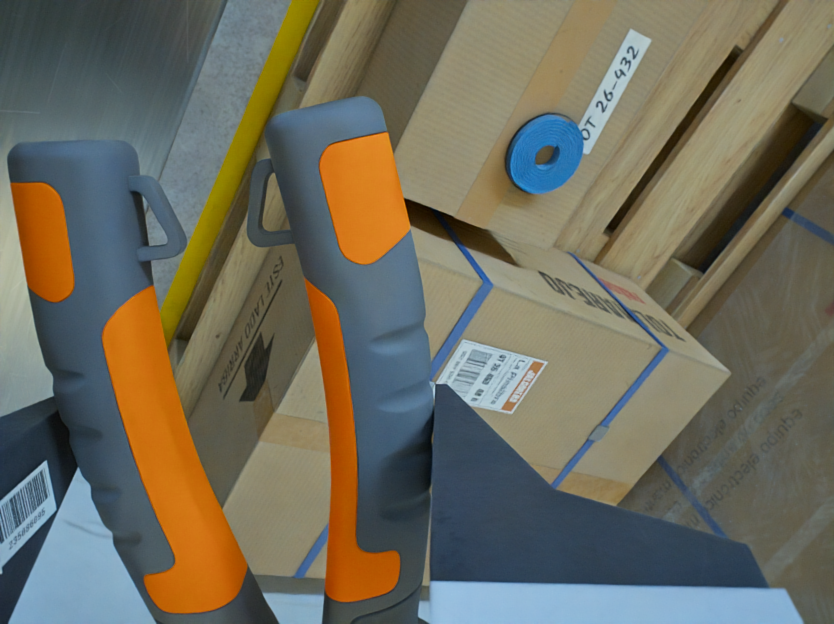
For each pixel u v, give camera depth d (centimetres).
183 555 12.0
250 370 95.8
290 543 99.2
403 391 11.2
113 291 10.8
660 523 8.1
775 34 109.0
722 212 145.1
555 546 7.7
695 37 105.0
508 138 80.4
